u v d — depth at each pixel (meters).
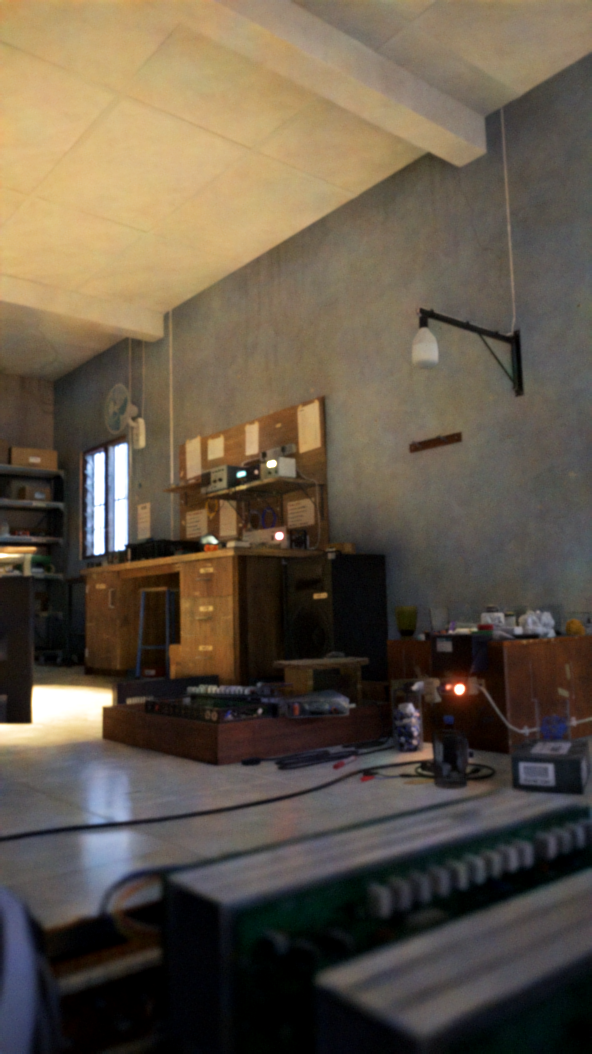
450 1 3.538
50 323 7.257
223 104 4.210
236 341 6.172
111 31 3.664
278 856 0.690
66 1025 0.759
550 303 3.987
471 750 2.493
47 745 2.819
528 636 2.536
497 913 0.548
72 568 8.348
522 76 4.052
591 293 3.812
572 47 3.851
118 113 4.261
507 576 4.098
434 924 0.541
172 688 3.146
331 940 0.616
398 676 2.771
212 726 2.369
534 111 4.125
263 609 4.873
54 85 4.024
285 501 5.549
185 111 4.260
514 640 2.492
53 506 8.370
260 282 5.963
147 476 7.176
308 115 4.322
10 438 8.640
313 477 5.326
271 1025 0.561
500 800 0.869
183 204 5.208
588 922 0.533
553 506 3.910
